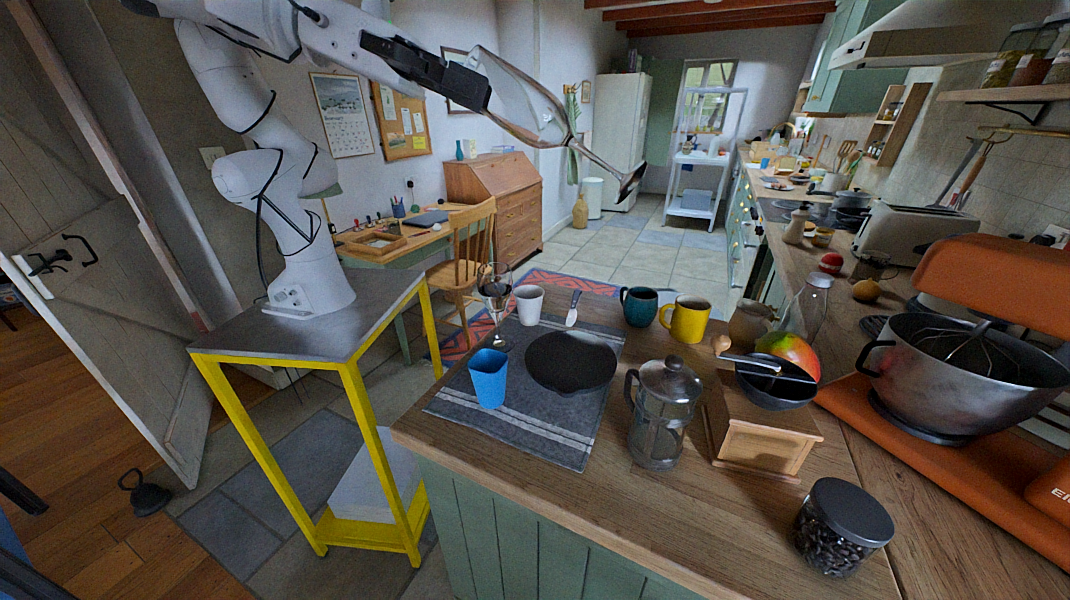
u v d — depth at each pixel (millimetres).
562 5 3266
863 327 854
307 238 786
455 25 2559
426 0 2283
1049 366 494
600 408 643
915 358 512
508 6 2899
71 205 1247
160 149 1328
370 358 2180
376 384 1977
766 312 797
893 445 547
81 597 1119
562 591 652
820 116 2824
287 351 739
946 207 1247
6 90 1121
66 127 1371
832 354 789
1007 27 1157
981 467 505
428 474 681
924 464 516
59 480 1470
